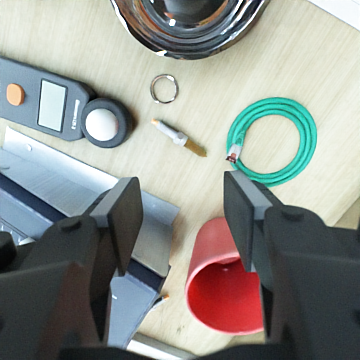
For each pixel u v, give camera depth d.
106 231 0.059
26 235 0.224
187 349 0.389
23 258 0.050
